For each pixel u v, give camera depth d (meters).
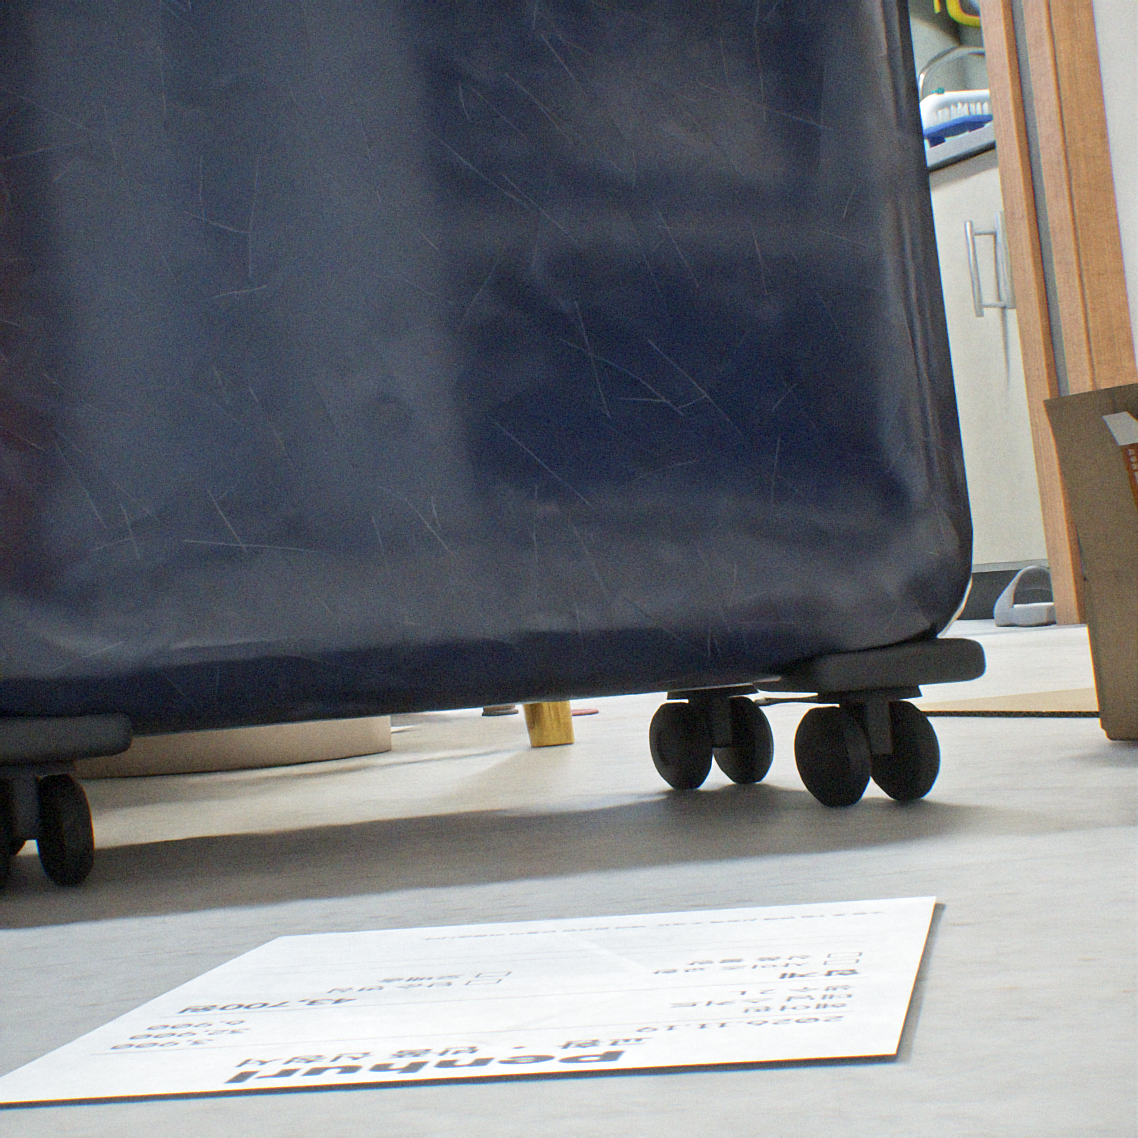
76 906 0.799
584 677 0.892
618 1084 0.442
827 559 0.903
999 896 0.657
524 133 0.880
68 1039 0.538
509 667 0.878
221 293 0.849
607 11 0.891
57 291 0.834
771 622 0.900
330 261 0.859
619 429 0.884
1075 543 3.355
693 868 0.774
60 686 0.835
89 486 0.834
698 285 0.895
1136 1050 0.440
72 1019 0.565
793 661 0.915
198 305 0.846
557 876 0.779
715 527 0.892
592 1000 0.527
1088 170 3.265
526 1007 0.525
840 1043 0.457
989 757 1.141
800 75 0.909
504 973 0.575
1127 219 3.289
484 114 0.877
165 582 0.839
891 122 0.923
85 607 0.831
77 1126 0.442
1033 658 2.320
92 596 0.832
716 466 0.893
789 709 1.705
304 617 0.851
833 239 0.909
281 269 0.855
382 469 0.860
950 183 4.112
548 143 0.882
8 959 0.680
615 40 0.891
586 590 0.878
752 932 0.612
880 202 0.916
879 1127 0.393
